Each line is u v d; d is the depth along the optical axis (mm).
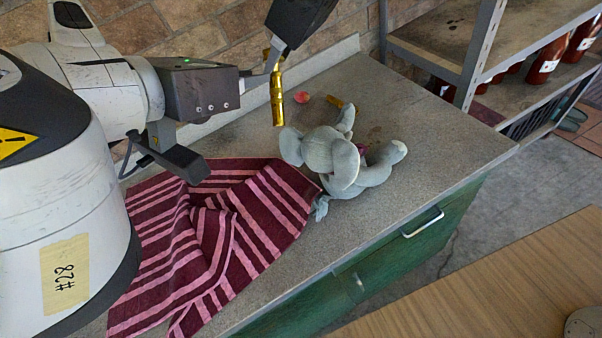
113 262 173
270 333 728
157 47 645
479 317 455
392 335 472
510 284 471
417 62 832
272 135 768
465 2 924
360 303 1116
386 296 1202
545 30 726
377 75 806
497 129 1017
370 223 522
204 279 526
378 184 518
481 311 459
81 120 131
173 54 671
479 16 574
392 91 743
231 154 765
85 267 152
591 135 1402
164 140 282
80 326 168
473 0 918
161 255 607
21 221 114
